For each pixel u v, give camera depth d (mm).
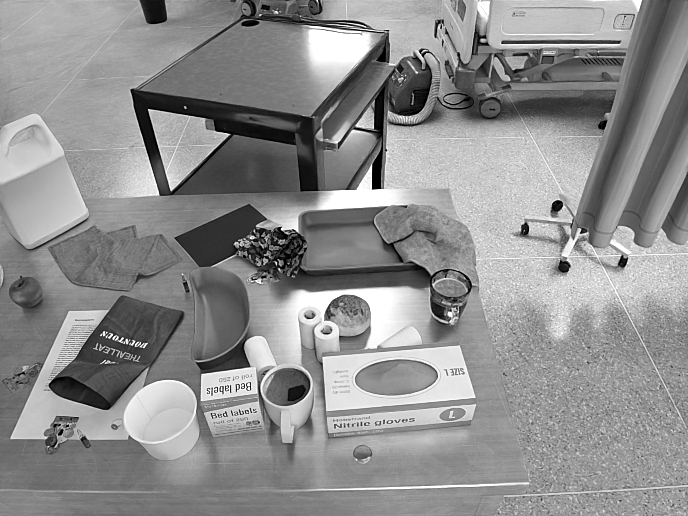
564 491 1665
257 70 1567
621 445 1774
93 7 5579
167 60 4370
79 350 1022
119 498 828
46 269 1199
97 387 909
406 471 831
